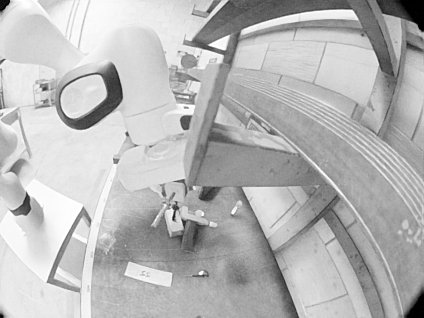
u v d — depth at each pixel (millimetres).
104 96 130
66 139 1777
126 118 176
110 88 129
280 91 168
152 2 2036
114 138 2203
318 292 247
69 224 357
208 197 563
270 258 389
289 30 431
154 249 342
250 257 385
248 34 745
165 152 240
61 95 103
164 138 199
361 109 225
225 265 351
